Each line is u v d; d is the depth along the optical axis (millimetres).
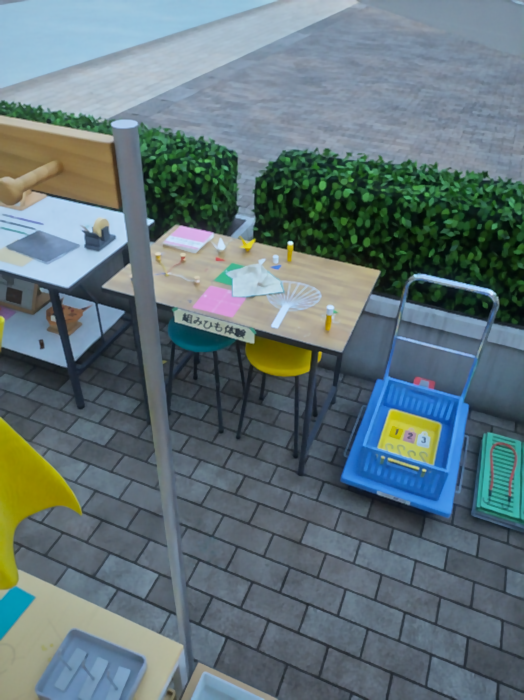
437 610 1828
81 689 918
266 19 10927
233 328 1858
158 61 7828
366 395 2616
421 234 2244
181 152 2543
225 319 1861
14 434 840
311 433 2271
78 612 1024
